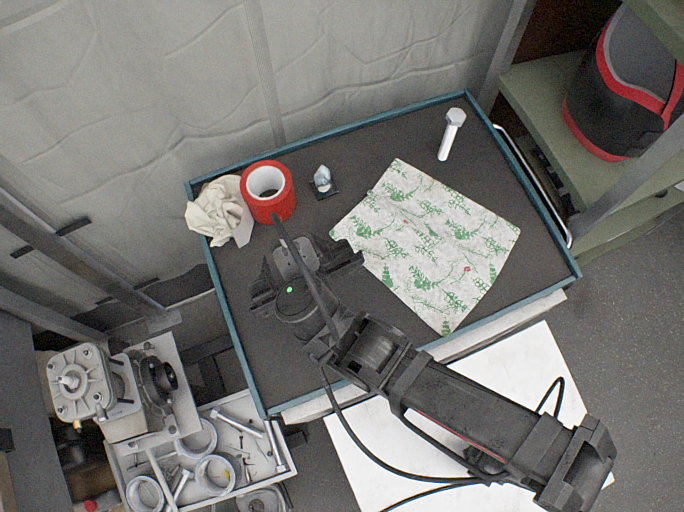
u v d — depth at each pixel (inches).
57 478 32.91
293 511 53.33
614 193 27.37
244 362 27.59
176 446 38.51
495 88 37.20
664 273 64.32
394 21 30.59
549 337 31.57
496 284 29.91
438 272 30.03
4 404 30.10
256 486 37.30
